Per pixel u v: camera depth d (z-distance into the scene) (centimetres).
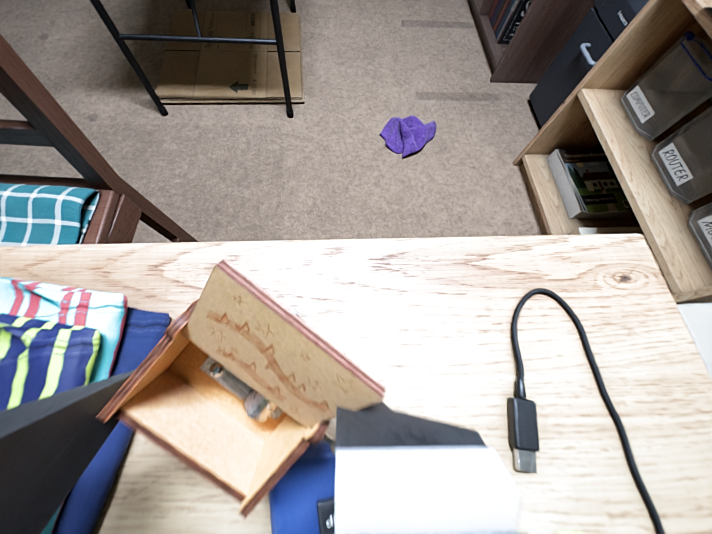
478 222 113.2
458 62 148.4
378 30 153.8
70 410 9.2
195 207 107.5
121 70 130.8
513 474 18.3
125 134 117.7
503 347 21.3
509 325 21.9
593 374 21.0
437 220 112.3
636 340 22.1
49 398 9.6
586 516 17.7
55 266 21.3
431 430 7.7
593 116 88.0
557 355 21.3
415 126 125.9
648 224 73.8
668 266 69.7
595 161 111.0
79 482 15.9
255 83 129.7
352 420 8.2
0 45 37.3
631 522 17.8
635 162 81.5
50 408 8.9
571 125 105.7
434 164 122.5
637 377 21.1
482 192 118.7
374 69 142.2
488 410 19.6
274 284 21.9
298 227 107.2
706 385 21.2
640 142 84.6
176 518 16.4
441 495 5.8
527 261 24.0
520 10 131.9
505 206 116.9
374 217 110.9
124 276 21.4
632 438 19.6
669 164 77.5
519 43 127.6
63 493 9.0
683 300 66.6
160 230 76.4
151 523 16.3
